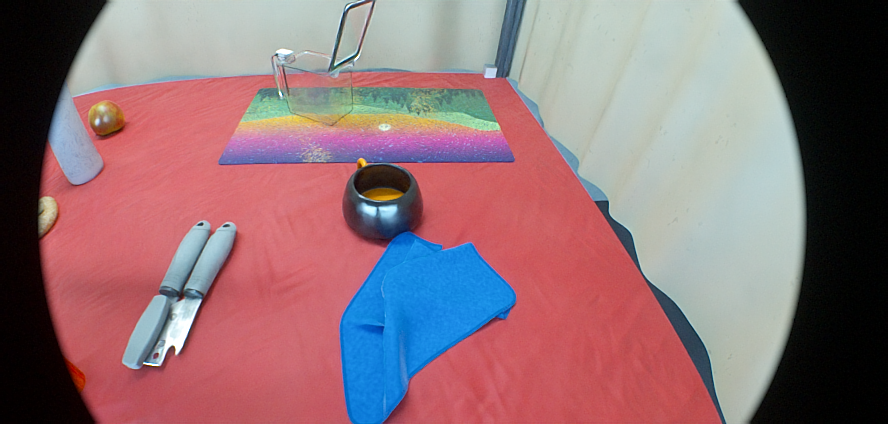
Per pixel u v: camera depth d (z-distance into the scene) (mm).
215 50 748
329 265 423
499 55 828
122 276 385
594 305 406
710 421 306
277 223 466
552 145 655
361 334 361
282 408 304
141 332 314
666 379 341
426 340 361
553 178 580
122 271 390
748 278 312
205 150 575
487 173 577
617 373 346
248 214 474
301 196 507
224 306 372
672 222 397
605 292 420
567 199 543
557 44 660
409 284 388
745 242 314
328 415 303
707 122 352
